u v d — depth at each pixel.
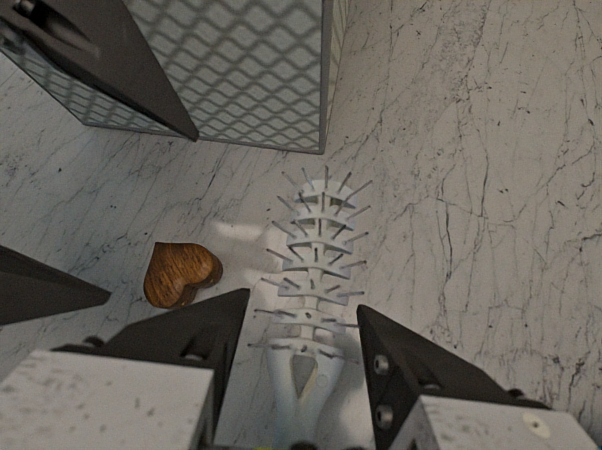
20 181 0.296
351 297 0.243
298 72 0.203
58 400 0.057
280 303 0.244
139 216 0.277
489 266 0.248
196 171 0.293
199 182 0.288
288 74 0.206
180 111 0.112
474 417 0.069
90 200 0.285
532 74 0.321
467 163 0.285
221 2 0.166
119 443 0.053
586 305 0.235
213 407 0.078
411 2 0.370
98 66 0.095
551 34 0.341
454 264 0.250
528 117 0.301
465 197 0.272
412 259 0.253
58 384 0.060
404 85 0.322
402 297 0.242
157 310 0.245
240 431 0.213
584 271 0.244
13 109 0.330
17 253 0.109
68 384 0.060
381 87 0.322
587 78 0.316
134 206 0.281
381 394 0.096
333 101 0.318
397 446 0.080
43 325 0.244
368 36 0.351
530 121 0.299
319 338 0.233
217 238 0.266
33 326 0.244
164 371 0.067
